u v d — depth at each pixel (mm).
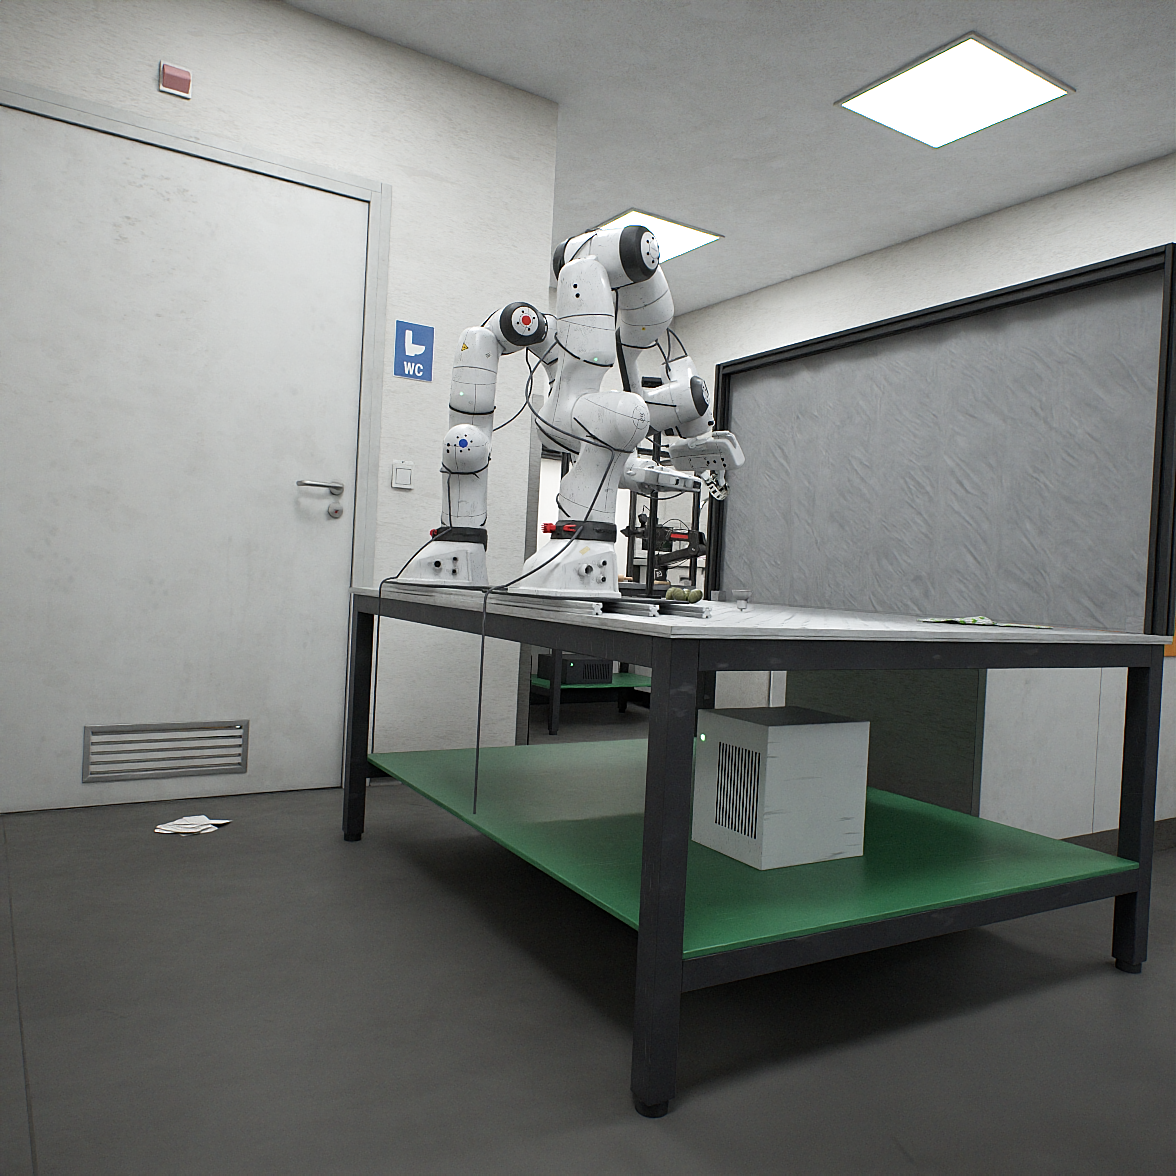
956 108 3537
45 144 2755
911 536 2635
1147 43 3084
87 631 2860
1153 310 2088
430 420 3431
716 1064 1537
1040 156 3909
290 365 3156
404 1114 1352
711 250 5211
